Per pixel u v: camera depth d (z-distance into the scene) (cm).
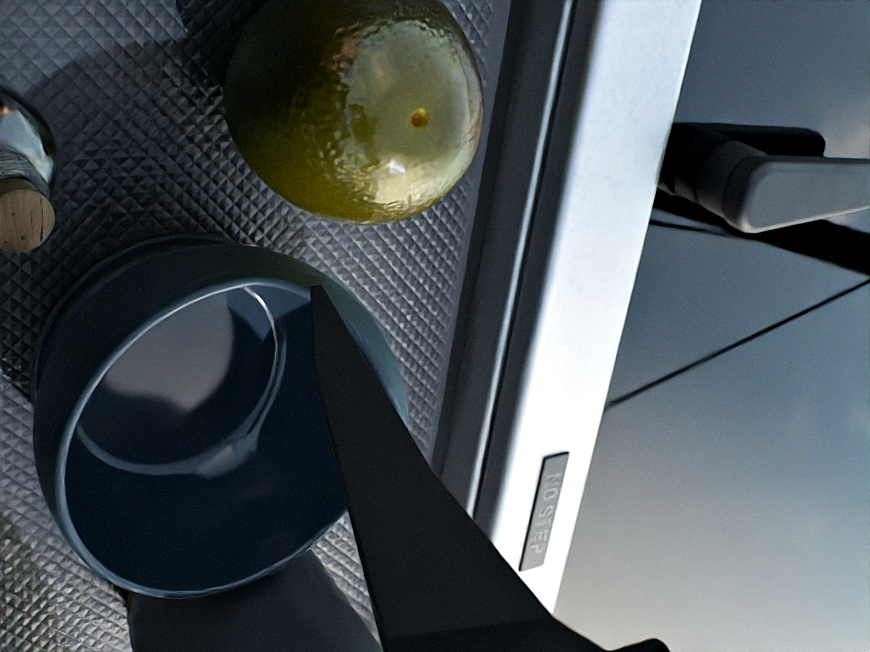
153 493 42.1
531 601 11.3
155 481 42.3
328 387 13.8
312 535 41.3
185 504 42.5
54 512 35.2
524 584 11.4
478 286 48.4
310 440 43.3
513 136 45.2
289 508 42.6
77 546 35.7
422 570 11.7
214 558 41.1
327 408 13.6
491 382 48.6
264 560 41.0
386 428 13.2
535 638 10.6
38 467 35.4
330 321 14.8
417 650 10.7
